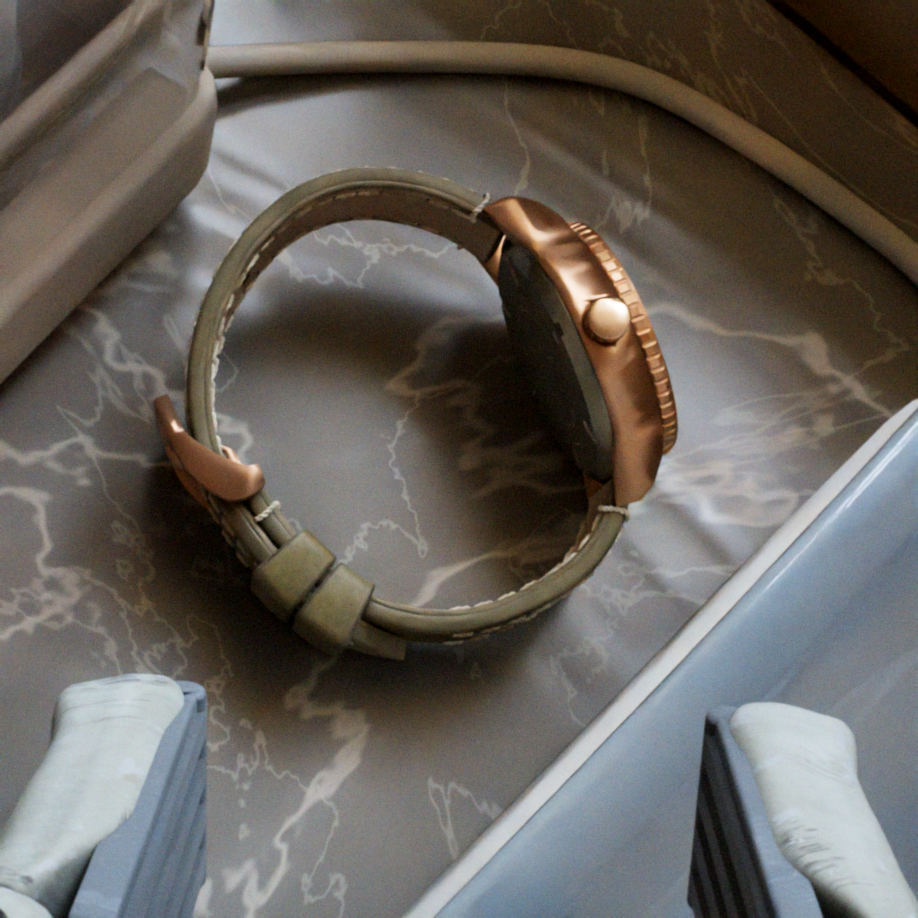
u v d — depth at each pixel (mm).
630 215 374
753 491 361
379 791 332
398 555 346
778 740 187
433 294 362
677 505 357
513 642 344
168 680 194
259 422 349
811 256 378
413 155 371
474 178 371
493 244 339
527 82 380
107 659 332
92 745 181
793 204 381
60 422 343
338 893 326
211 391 326
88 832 165
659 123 382
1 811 321
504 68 376
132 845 165
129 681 192
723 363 368
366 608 320
